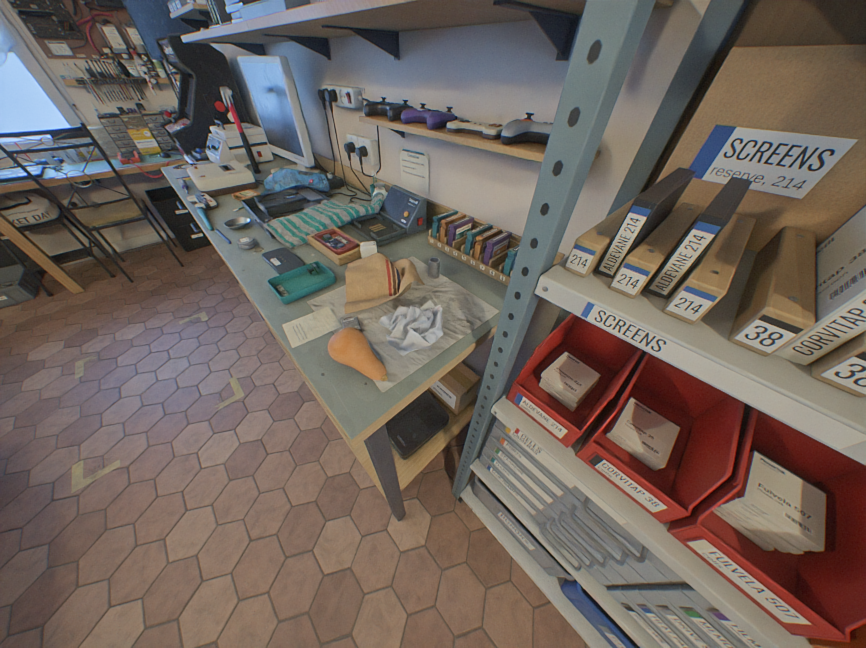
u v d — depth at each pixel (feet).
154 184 7.959
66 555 3.154
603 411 1.673
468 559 3.165
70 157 6.430
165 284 6.997
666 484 1.436
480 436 2.133
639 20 0.602
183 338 5.641
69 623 2.774
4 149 4.909
